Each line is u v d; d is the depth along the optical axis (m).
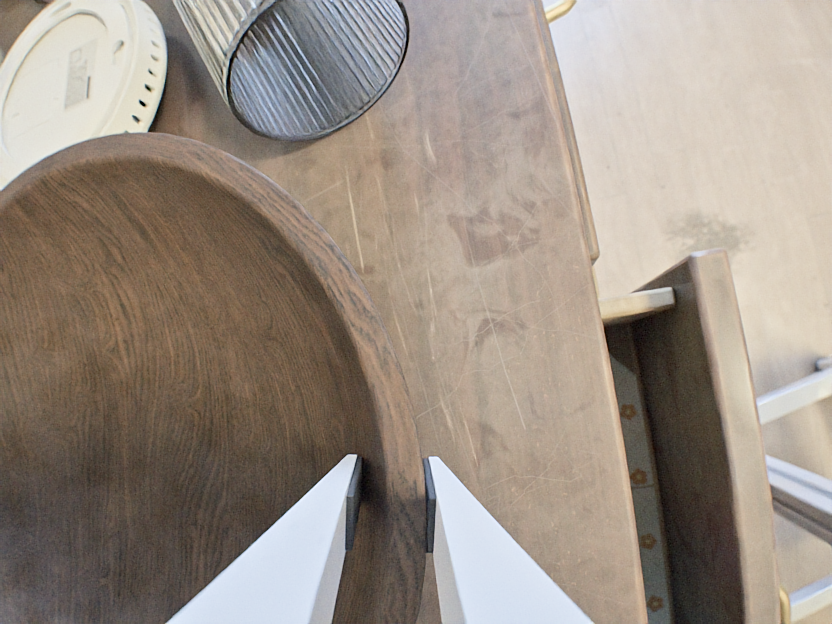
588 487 0.178
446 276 0.199
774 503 0.452
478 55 0.206
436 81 0.209
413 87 0.211
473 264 0.197
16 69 0.229
